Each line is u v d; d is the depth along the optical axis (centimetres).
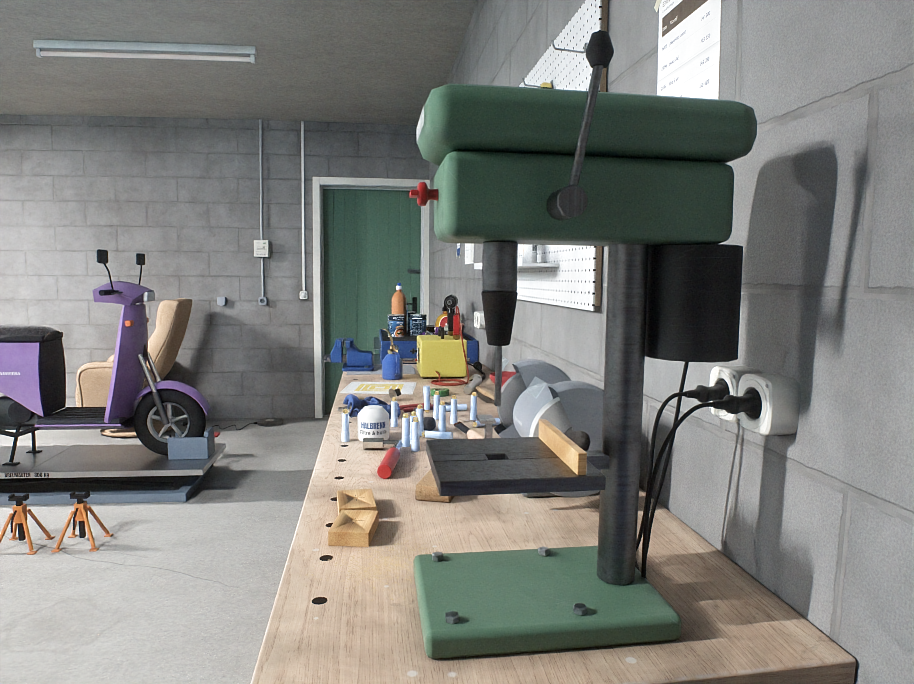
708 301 69.4
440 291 474.8
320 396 569.6
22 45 356.5
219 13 317.5
